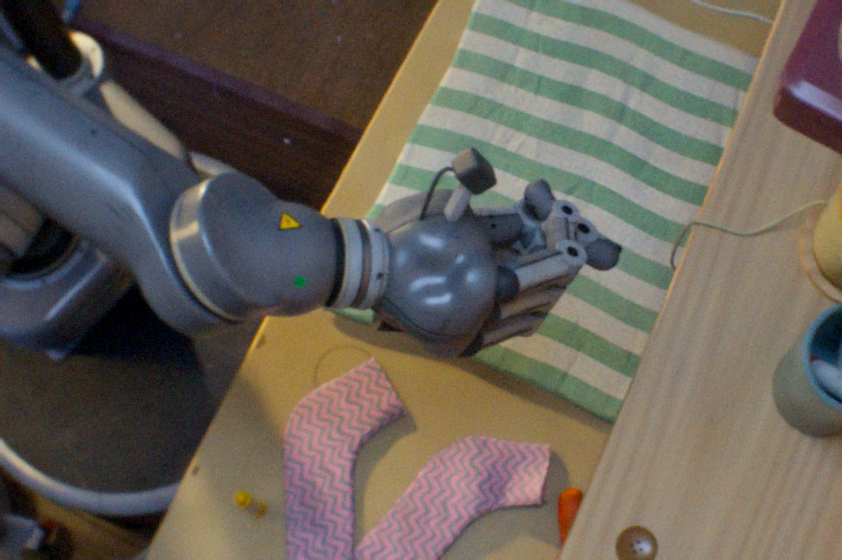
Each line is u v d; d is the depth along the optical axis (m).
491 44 1.190
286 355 1.061
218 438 1.026
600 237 0.813
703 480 0.685
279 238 0.638
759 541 0.675
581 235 0.804
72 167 0.607
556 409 1.067
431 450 1.042
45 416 1.532
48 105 0.614
